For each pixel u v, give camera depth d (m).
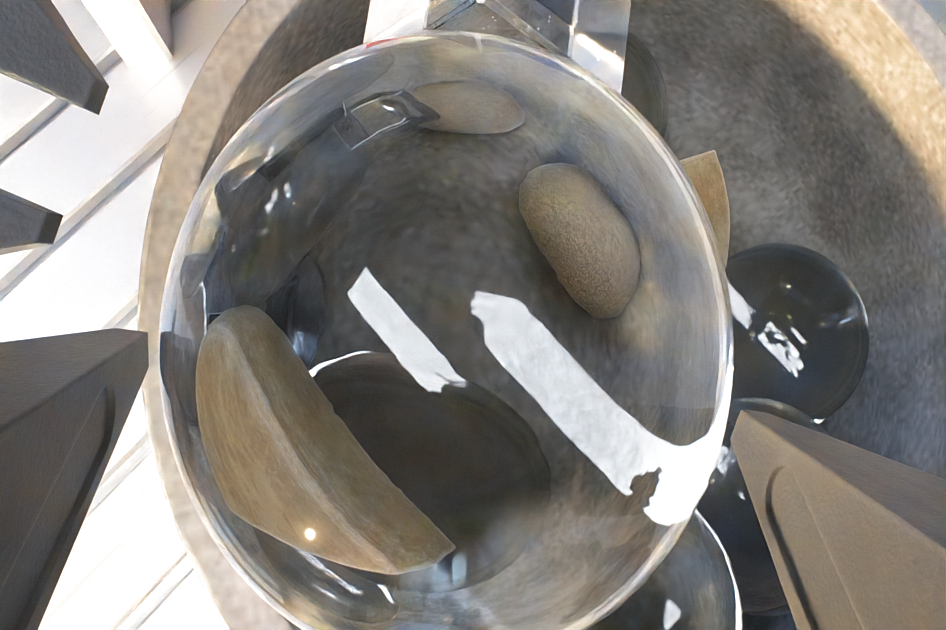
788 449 0.099
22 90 0.437
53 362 0.081
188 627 0.385
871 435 0.350
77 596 0.384
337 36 0.313
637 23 0.377
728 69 0.376
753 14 0.335
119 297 0.417
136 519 0.394
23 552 0.071
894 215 0.331
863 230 0.356
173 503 0.227
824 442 0.102
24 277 0.427
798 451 0.097
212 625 0.386
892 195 0.328
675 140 0.422
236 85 0.256
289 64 0.291
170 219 0.244
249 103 0.274
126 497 0.396
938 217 0.302
